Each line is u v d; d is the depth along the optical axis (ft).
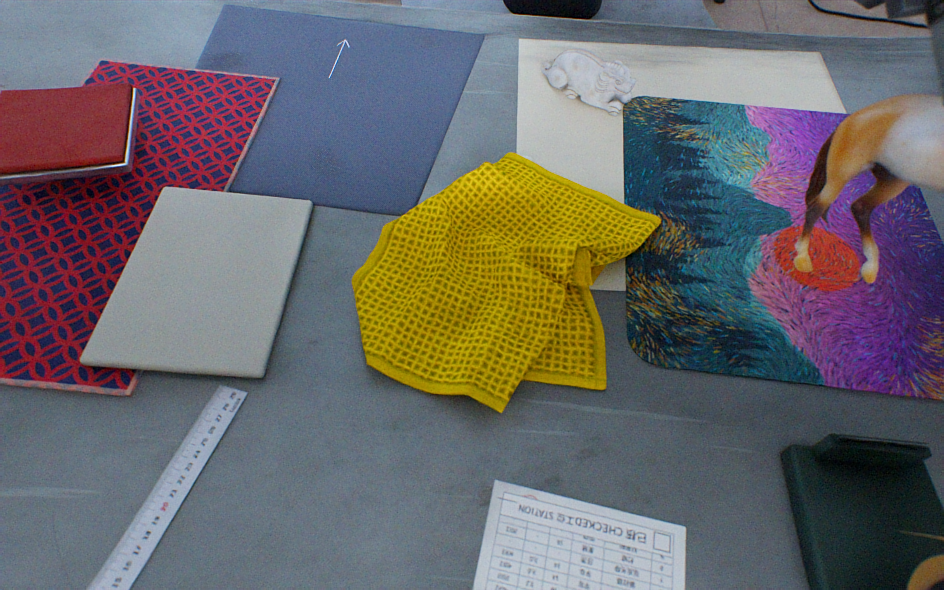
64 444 1.544
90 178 2.042
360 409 1.617
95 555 1.402
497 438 1.582
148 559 1.399
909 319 1.832
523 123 2.296
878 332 1.803
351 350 1.718
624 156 2.201
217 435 1.562
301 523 1.451
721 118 2.333
